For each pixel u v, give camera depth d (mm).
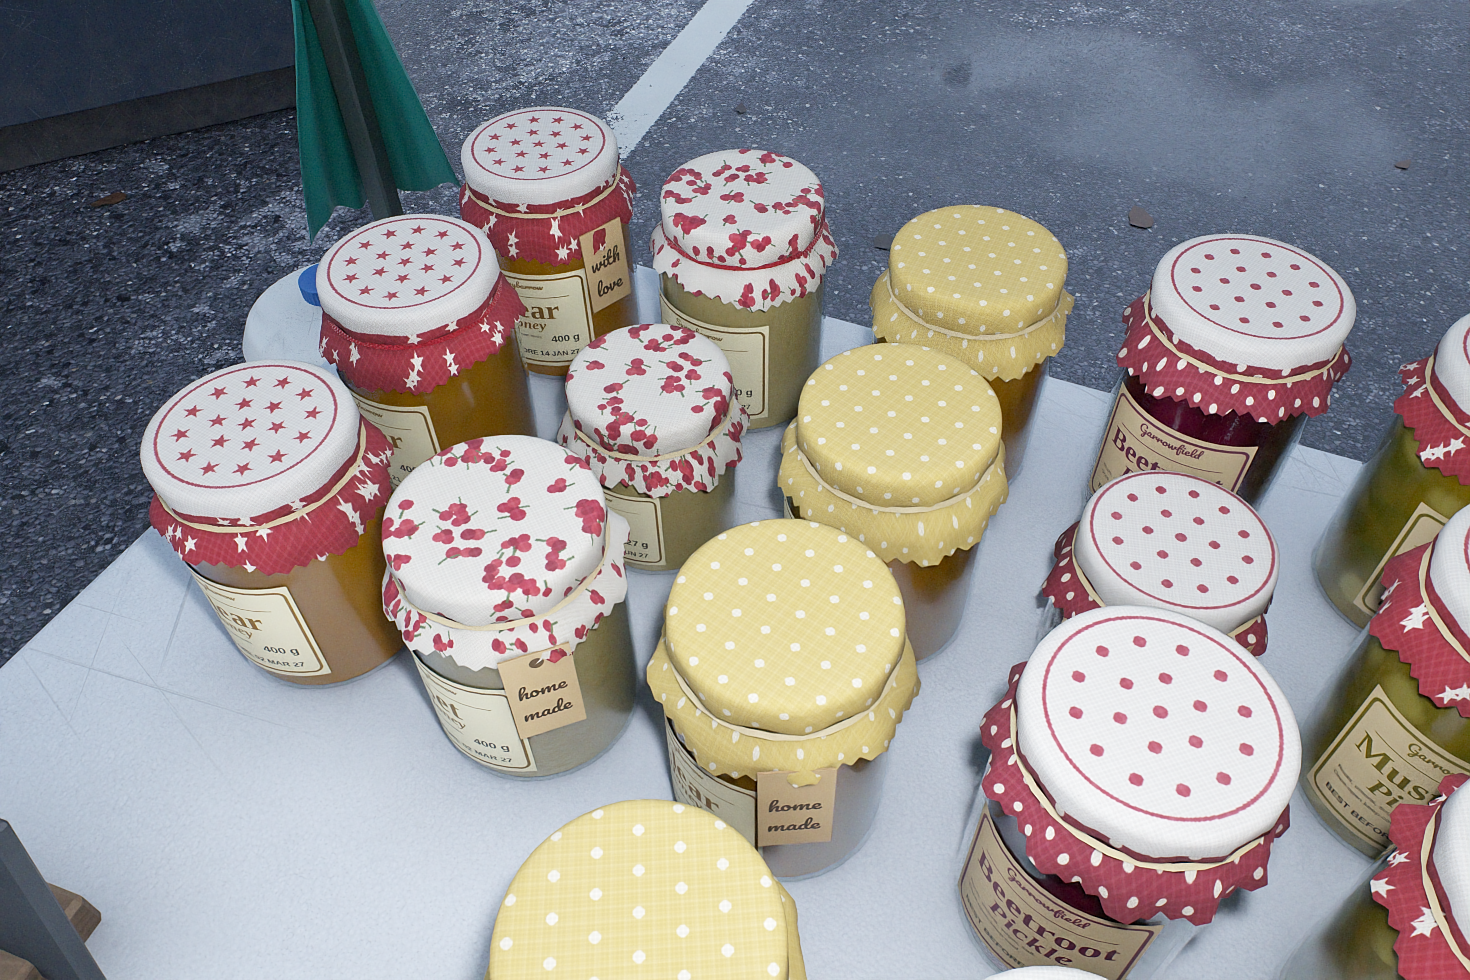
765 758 302
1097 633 288
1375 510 404
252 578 365
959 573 390
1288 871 367
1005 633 432
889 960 348
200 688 418
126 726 407
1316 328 371
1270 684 277
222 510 342
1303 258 398
